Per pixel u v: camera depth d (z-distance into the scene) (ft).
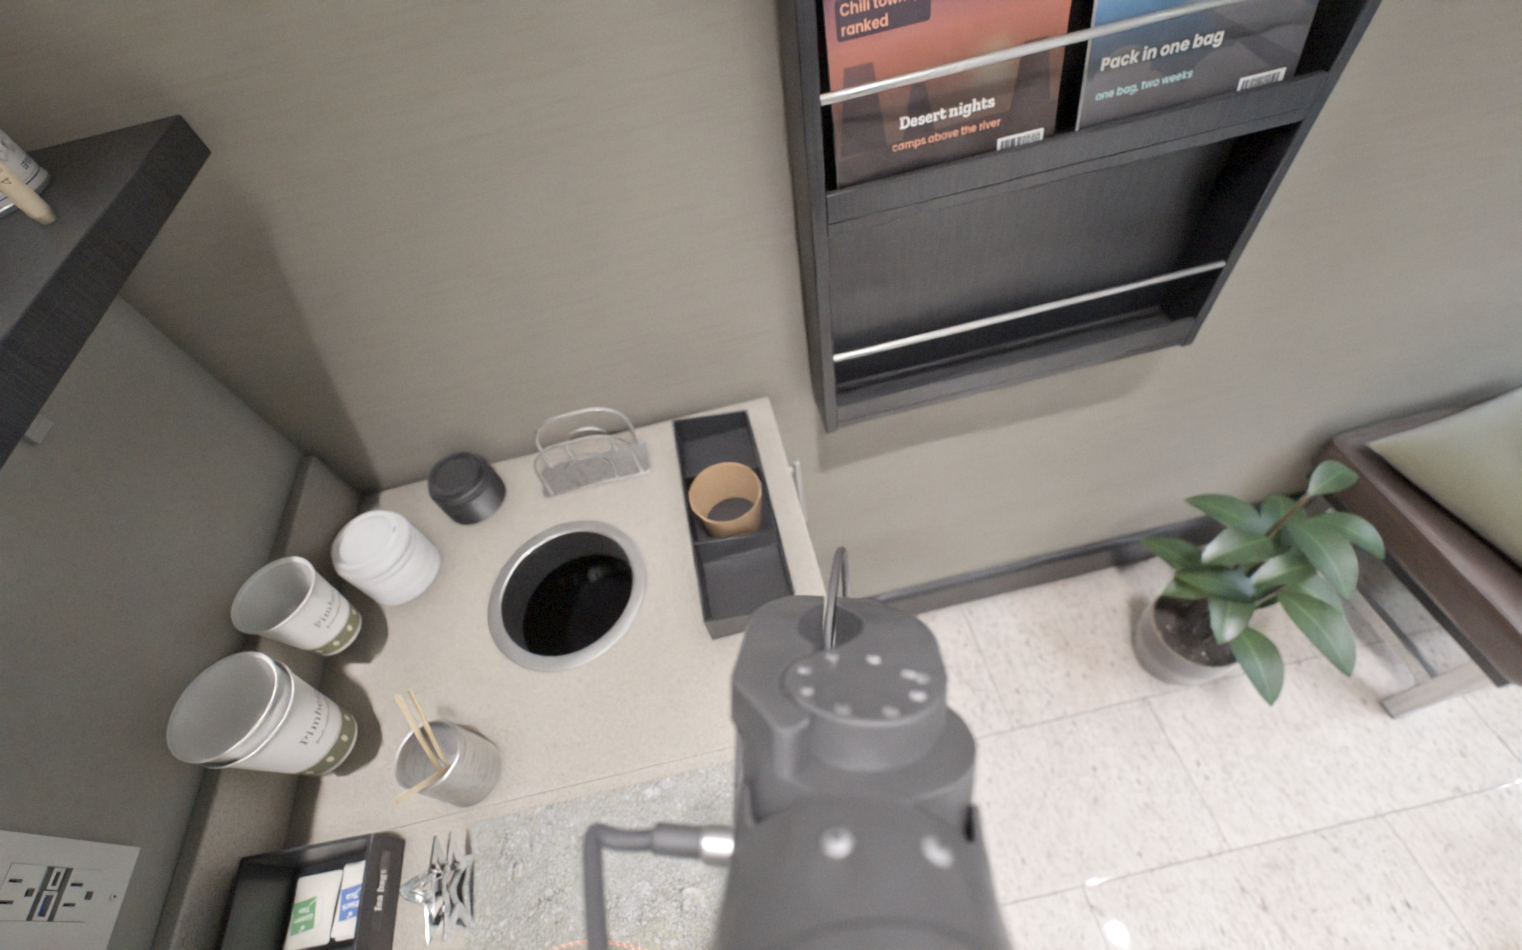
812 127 1.796
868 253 2.436
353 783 2.214
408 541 2.516
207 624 2.111
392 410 2.669
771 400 3.053
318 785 2.228
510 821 2.061
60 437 1.797
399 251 2.142
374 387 2.560
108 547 1.855
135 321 2.119
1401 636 4.286
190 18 1.580
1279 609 4.971
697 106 1.960
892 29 1.744
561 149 1.984
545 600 3.582
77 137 1.728
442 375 2.576
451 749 2.184
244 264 2.079
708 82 1.913
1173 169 2.396
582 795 2.079
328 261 2.123
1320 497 4.569
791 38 1.678
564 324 2.494
